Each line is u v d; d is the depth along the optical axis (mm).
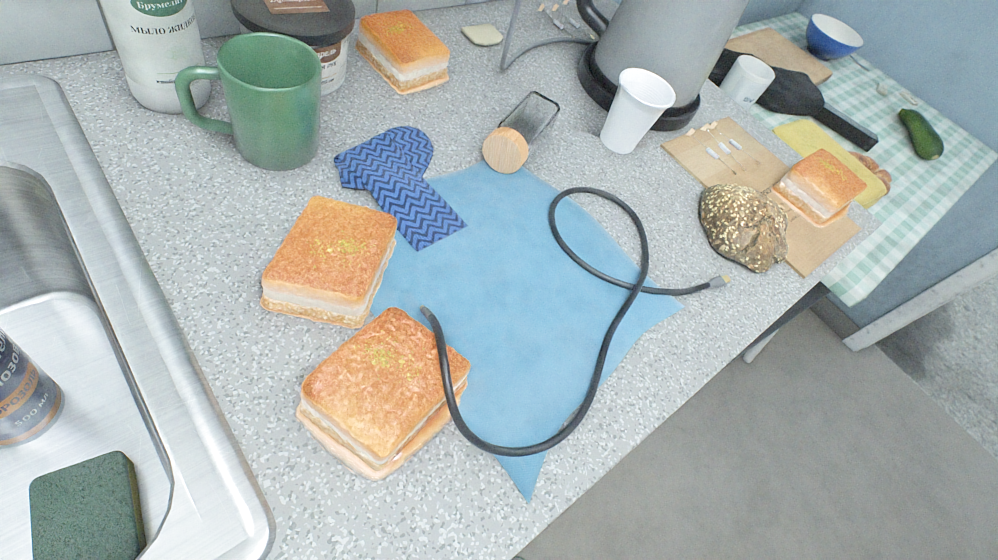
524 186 566
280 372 381
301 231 409
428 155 554
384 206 490
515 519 364
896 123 1279
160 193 442
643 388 456
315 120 474
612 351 468
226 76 414
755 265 575
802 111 1150
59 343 510
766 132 778
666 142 684
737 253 576
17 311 517
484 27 728
